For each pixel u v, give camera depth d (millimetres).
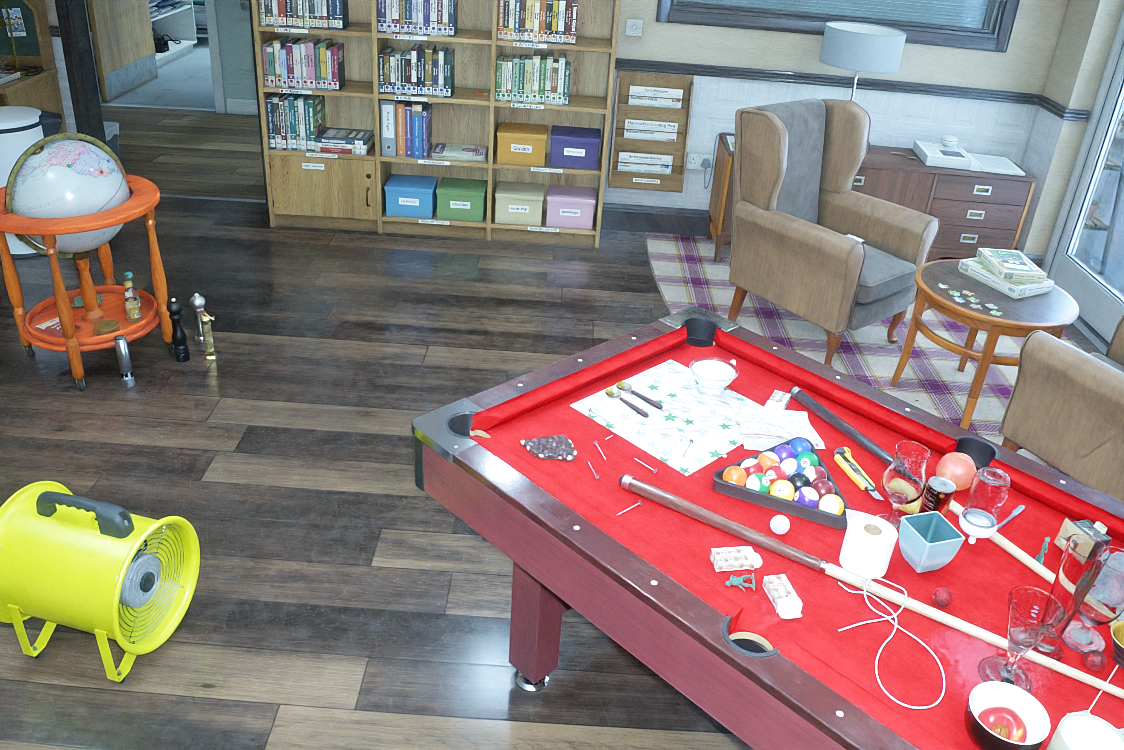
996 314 3381
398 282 4534
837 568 1683
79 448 3150
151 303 3789
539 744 2222
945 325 4507
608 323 4285
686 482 1928
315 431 3345
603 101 4886
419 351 3928
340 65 4712
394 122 4802
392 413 3486
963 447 2092
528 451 1990
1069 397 2946
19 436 3185
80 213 3248
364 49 4877
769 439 2056
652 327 2476
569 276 4735
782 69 4914
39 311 3657
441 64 4657
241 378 3636
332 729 2217
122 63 7417
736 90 4976
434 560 2781
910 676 1488
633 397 2218
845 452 2044
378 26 4567
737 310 4312
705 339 2559
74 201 3223
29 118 4285
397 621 2549
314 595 2614
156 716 2207
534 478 1841
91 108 5128
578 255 4993
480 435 2062
